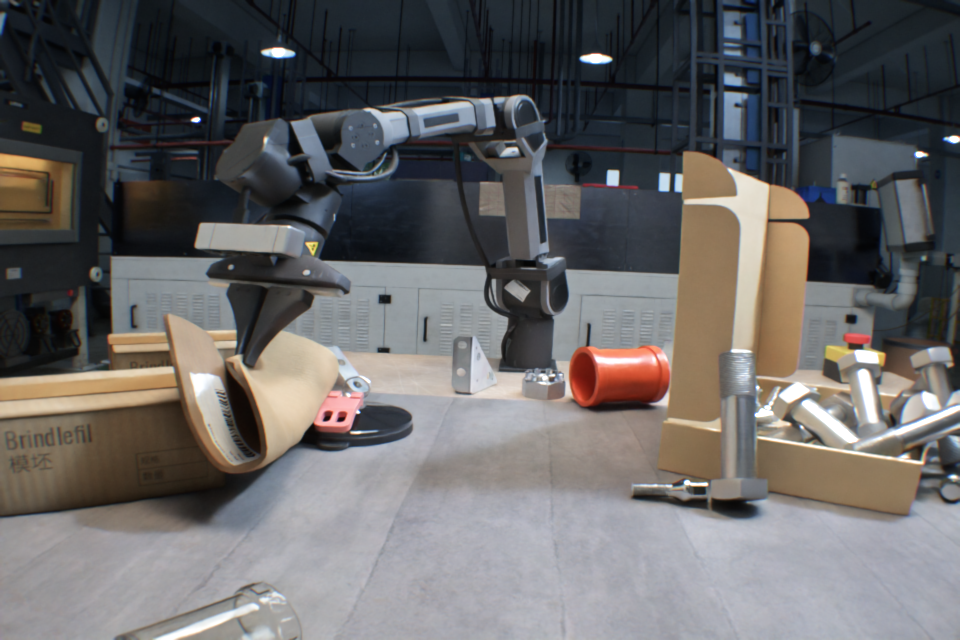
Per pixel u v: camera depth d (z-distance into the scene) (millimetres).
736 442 456
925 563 345
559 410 734
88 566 319
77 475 390
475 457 562
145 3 8100
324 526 407
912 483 421
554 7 7858
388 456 555
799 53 4731
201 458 445
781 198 699
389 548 382
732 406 467
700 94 4935
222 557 352
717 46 4349
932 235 2816
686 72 4915
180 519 398
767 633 287
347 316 3734
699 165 500
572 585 343
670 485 467
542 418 698
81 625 260
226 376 494
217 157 6162
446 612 311
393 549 381
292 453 548
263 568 344
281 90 8388
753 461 451
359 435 575
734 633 289
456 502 460
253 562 350
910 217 2897
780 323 710
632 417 711
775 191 701
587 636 291
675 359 530
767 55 4621
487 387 849
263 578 333
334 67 11210
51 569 308
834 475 456
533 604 322
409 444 591
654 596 330
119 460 408
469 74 10122
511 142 910
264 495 451
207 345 469
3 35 3228
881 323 4346
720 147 4436
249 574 336
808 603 313
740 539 401
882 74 10062
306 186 588
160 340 658
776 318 713
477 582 344
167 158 8869
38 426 372
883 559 358
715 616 307
